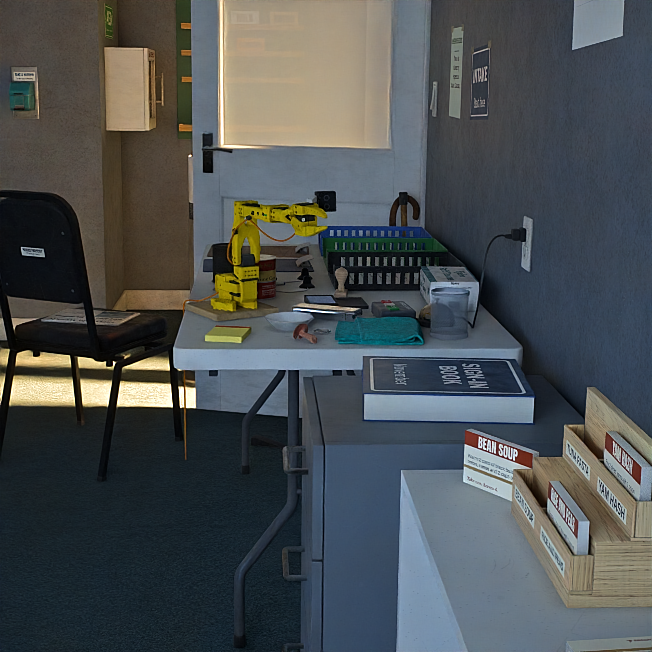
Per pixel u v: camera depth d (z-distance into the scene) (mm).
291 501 2544
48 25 5349
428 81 3939
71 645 2612
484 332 2482
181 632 2680
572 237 2136
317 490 1848
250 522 3353
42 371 5049
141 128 5658
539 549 1345
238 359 2306
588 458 1367
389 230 3766
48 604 2815
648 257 1720
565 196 2185
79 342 3717
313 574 1878
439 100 3708
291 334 2440
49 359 5266
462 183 3289
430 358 2199
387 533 1868
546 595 1255
